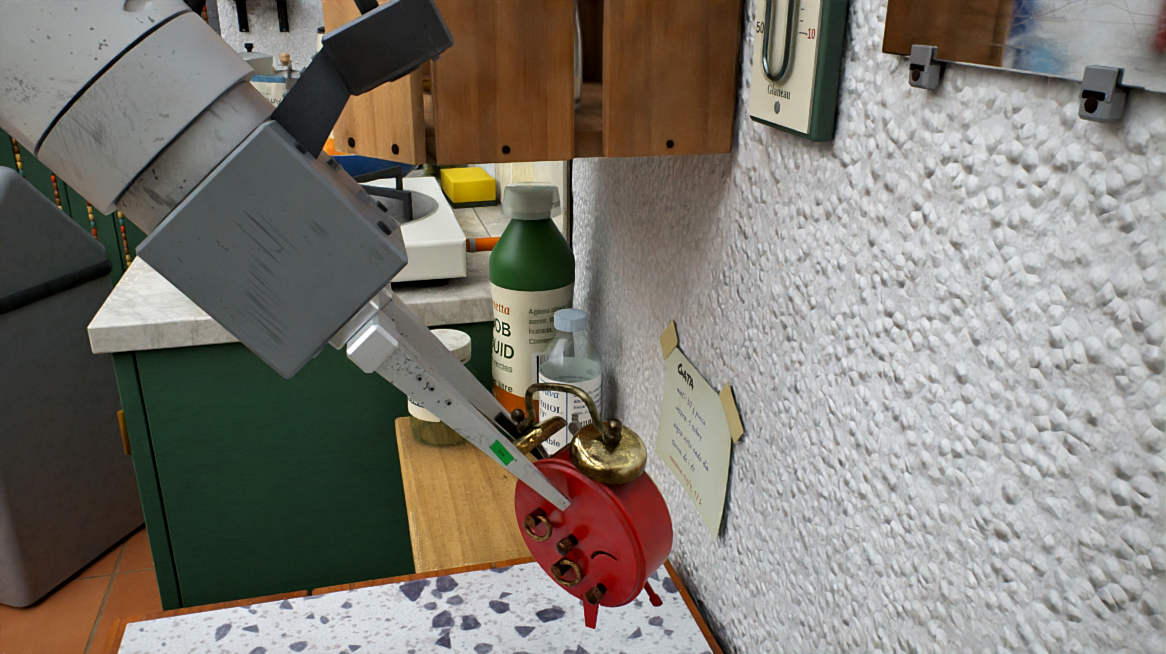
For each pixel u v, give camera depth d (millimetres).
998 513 340
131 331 874
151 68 289
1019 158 314
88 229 2620
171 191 302
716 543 629
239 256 304
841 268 437
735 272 559
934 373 372
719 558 625
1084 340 293
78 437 1822
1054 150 298
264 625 606
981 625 357
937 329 368
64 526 1815
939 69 346
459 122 489
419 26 317
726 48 513
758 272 526
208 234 300
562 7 481
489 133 496
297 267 309
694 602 683
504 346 868
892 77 382
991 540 345
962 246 346
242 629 602
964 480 358
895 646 420
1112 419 284
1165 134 257
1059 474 309
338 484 1000
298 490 990
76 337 1787
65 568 1830
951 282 355
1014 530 333
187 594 1001
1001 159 323
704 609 663
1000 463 337
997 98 321
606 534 372
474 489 817
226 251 302
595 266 887
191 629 602
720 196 571
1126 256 275
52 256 1711
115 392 1901
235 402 935
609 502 364
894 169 386
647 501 375
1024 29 296
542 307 845
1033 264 312
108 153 291
